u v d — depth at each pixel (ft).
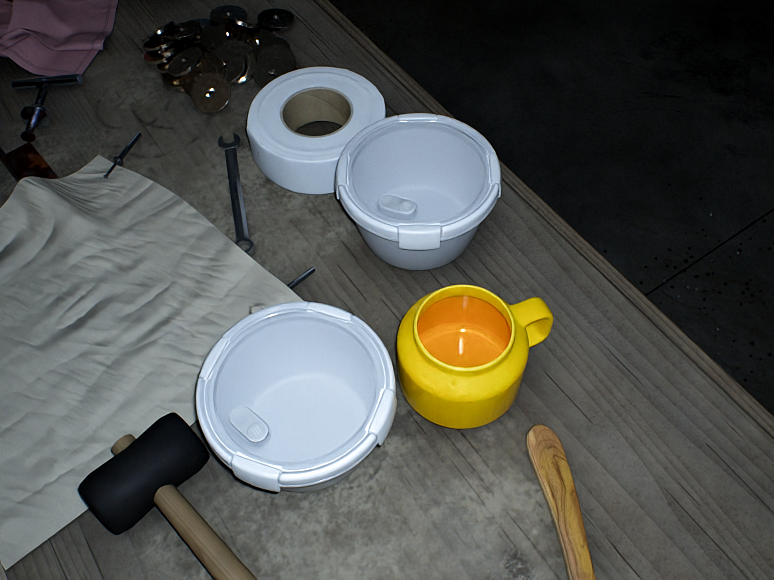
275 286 2.543
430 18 8.019
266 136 2.758
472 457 2.235
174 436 2.097
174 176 2.903
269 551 2.096
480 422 2.213
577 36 7.790
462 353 2.404
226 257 2.651
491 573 2.047
